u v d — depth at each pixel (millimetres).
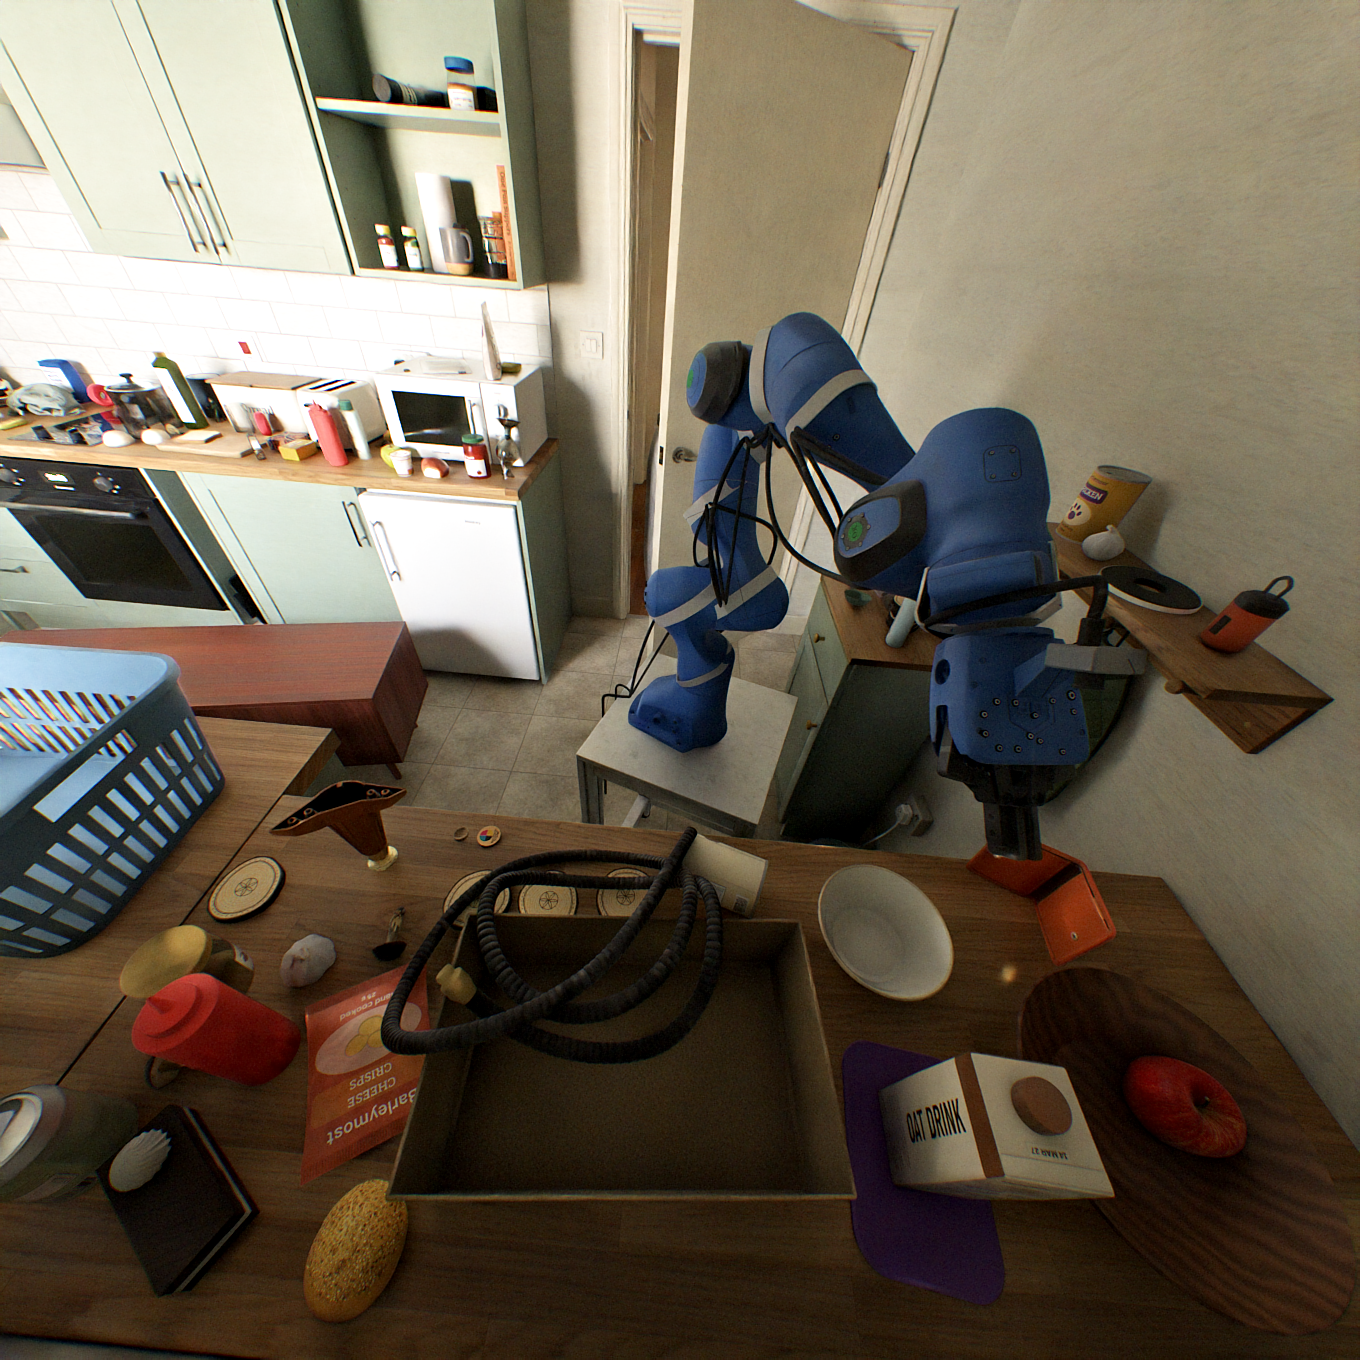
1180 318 763
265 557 1888
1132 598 675
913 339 1705
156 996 389
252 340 1883
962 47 1318
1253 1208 433
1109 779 809
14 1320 371
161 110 1279
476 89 1317
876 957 595
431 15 1330
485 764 1885
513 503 1712
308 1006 523
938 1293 406
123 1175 389
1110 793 805
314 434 1728
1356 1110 501
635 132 1491
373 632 1679
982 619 378
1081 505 798
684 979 568
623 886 622
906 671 1189
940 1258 421
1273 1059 548
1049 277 1062
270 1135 453
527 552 1787
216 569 1969
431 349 1871
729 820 944
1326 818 544
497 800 1770
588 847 687
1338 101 593
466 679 2232
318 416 1566
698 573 829
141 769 584
